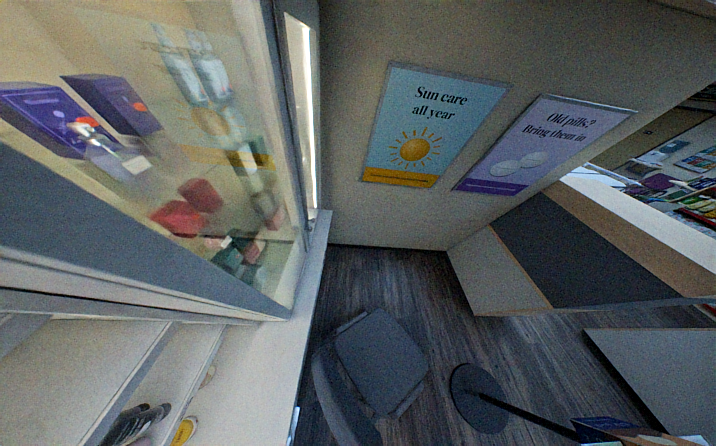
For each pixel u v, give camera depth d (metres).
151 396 0.408
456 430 1.115
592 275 0.911
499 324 1.651
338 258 1.938
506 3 0.516
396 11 0.531
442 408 1.180
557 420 1.217
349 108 0.766
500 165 1.008
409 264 2.013
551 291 1.068
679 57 0.614
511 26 0.555
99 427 0.245
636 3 0.514
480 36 0.575
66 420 0.243
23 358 0.279
